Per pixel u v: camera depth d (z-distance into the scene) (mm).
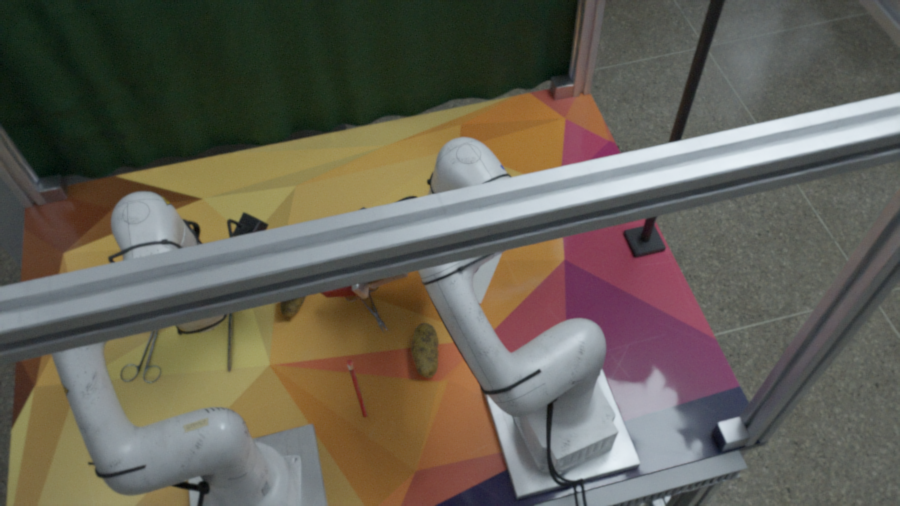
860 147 619
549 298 1394
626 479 1212
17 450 1254
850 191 2480
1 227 1692
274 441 1236
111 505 1202
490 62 1592
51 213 1522
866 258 846
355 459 1235
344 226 575
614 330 1356
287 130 1612
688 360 1321
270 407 1287
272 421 1273
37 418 1284
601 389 1275
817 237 2383
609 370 1313
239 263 569
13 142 1463
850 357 2156
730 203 2462
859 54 2829
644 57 2844
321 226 575
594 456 1204
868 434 2032
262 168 1578
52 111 1418
